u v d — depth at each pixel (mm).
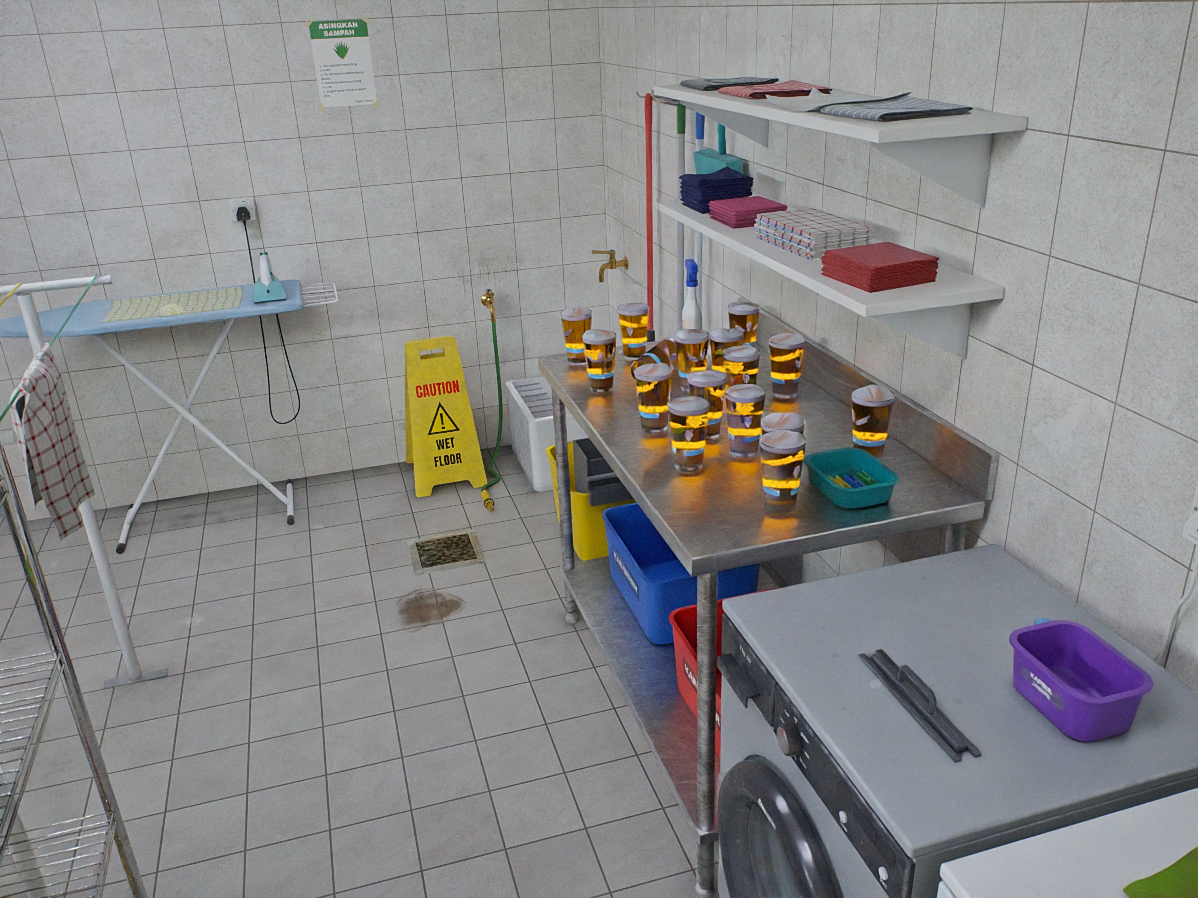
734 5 2708
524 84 3882
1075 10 1559
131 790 2576
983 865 1207
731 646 1743
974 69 1808
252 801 2522
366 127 3777
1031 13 1650
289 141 3718
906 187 2069
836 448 2197
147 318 3445
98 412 3906
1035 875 1191
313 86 3668
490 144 3935
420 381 3973
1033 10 1645
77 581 3546
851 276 1861
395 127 3807
